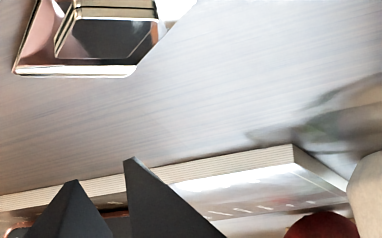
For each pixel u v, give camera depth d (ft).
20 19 0.381
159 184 0.226
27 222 1.076
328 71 0.530
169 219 0.206
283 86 0.564
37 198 0.976
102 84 0.519
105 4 0.347
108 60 0.441
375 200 0.886
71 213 0.244
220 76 0.523
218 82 0.539
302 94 0.594
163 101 0.582
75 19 0.349
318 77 0.544
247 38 0.444
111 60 0.442
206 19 0.406
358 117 0.700
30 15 0.371
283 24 0.422
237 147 0.809
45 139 0.682
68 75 0.455
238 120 0.673
